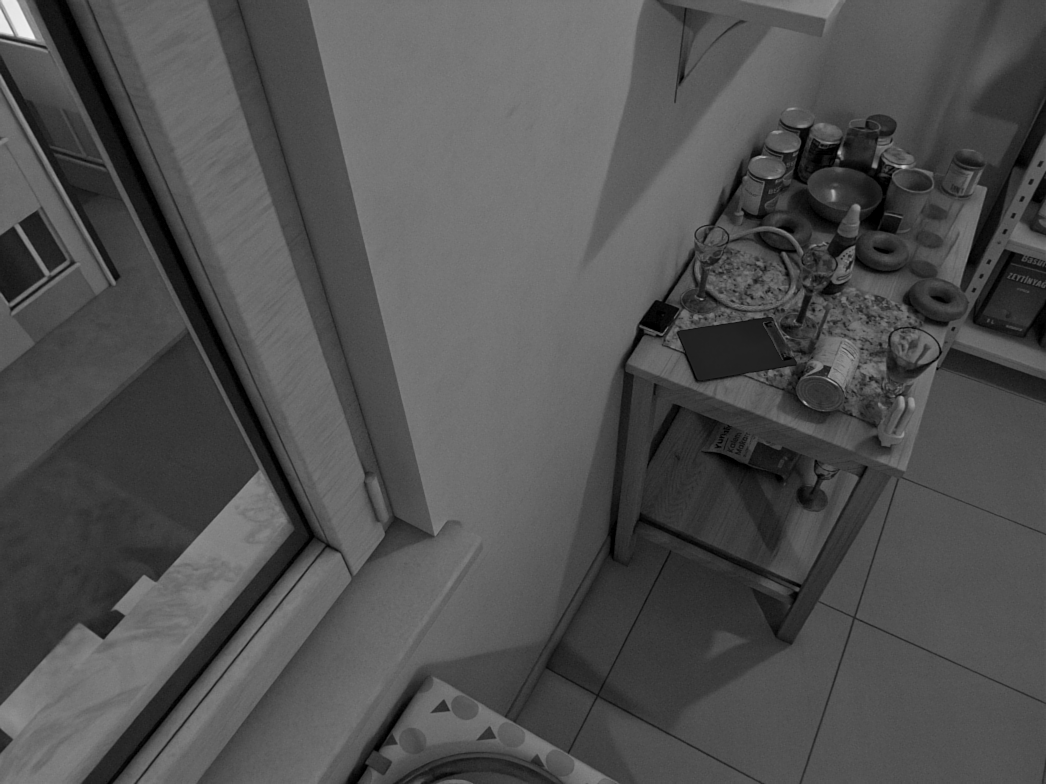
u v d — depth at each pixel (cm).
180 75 42.7
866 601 184.1
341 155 52.7
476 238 73.8
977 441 213.0
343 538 79.2
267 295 55.9
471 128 65.7
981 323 223.1
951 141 221.2
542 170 81.2
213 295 54.0
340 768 92.3
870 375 131.7
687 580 189.3
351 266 61.4
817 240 155.5
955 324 216.4
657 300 144.0
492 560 115.2
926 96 216.3
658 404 185.8
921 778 158.1
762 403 128.9
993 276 216.7
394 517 93.3
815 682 172.1
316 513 75.5
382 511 83.0
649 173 113.8
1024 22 191.4
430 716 97.8
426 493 85.2
